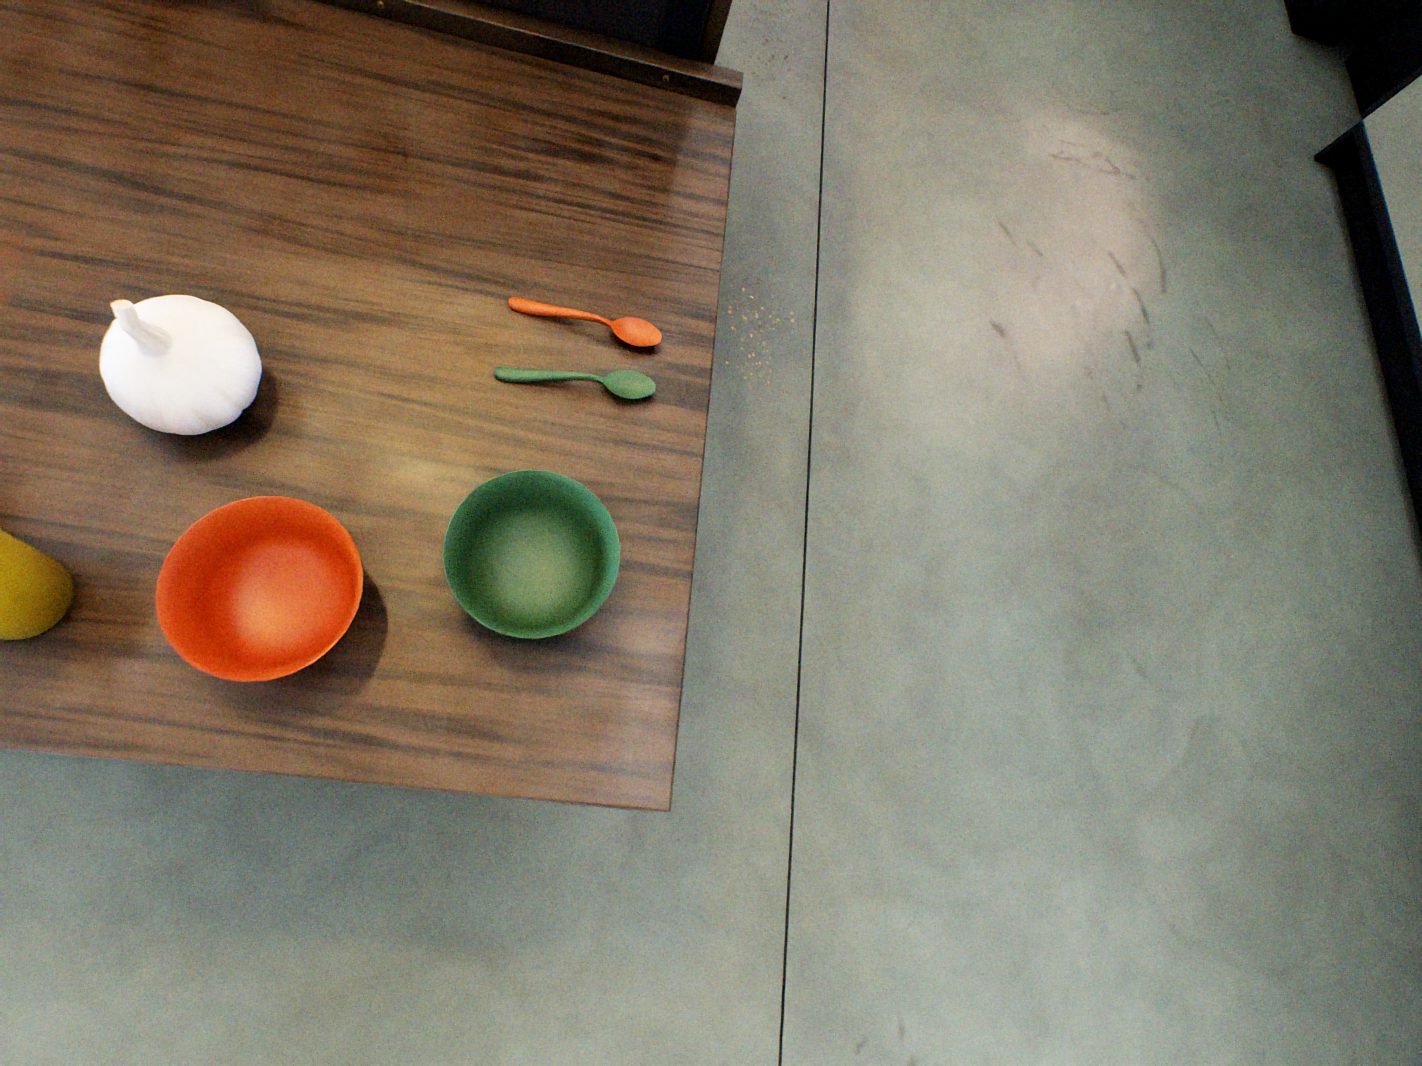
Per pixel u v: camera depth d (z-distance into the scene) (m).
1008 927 1.114
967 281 1.473
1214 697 1.310
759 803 1.091
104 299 0.560
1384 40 1.861
